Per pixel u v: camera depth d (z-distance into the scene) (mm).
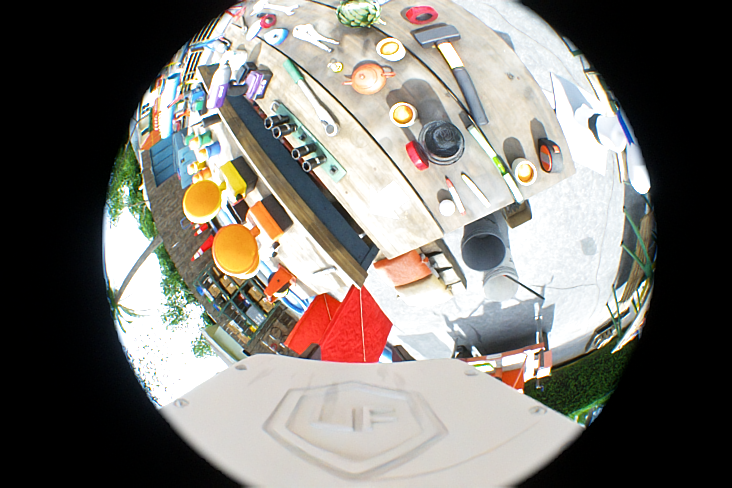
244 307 3794
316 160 494
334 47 291
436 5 121
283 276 950
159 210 2170
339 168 546
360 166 524
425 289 1459
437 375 51
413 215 560
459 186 452
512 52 152
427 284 1428
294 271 956
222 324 3117
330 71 351
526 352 1311
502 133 318
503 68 203
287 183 617
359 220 650
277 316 4414
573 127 258
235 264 487
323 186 1187
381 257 1553
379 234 654
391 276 1505
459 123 352
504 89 242
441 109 347
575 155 316
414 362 66
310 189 709
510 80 216
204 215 436
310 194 701
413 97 351
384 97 373
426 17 161
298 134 513
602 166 235
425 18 165
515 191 353
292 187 630
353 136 471
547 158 253
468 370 52
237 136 483
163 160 1282
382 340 997
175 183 2704
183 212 2939
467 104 313
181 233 2812
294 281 1010
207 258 3367
